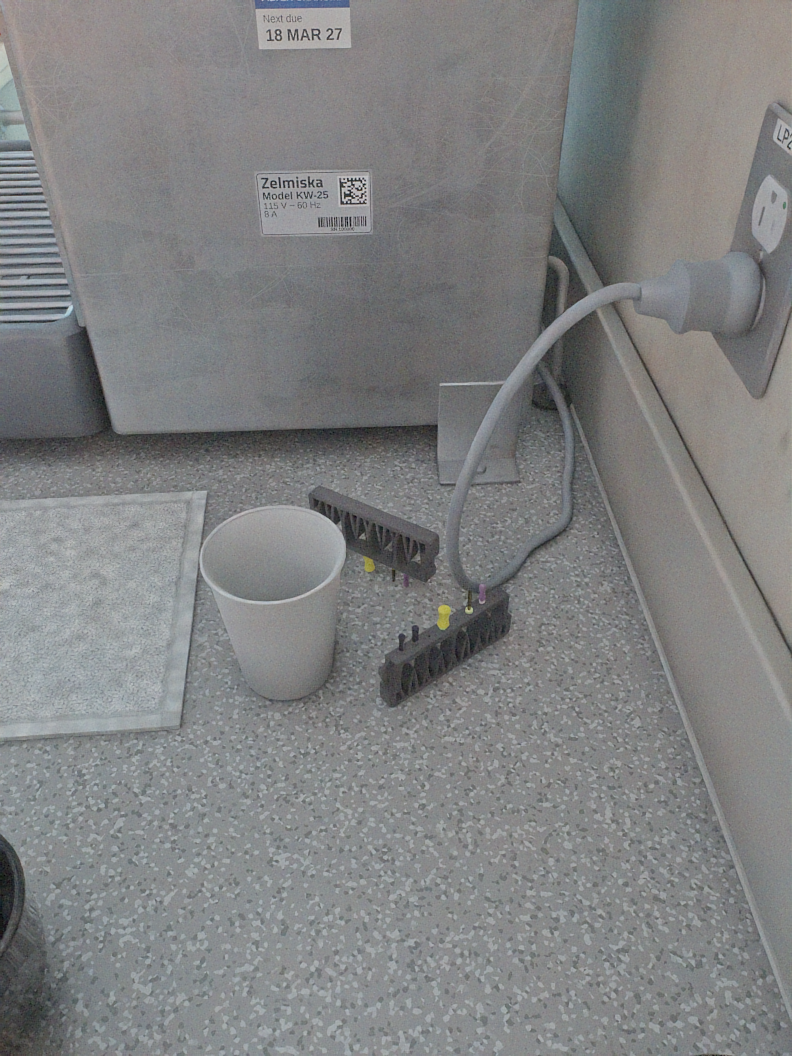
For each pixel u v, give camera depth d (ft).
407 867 1.384
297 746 1.556
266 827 1.438
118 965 1.273
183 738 1.570
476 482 2.111
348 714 1.608
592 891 1.353
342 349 1.966
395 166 1.706
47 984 1.254
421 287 1.876
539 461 2.187
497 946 1.291
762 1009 1.224
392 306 1.902
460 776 1.508
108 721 1.585
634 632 1.755
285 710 1.615
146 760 1.536
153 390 2.013
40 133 1.638
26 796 1.483
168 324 1.905
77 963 1.276
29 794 1.486
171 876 1.375
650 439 1.738
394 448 2.232
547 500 2.071
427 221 1.781
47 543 1.949
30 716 1.594
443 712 1.610
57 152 1.659
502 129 1.669
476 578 1.874
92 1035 1.203
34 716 1.594
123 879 1.372
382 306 1.901
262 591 1.676
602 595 1.834
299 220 1.765
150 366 1.972
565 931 1.307
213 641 1.744
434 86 1.614
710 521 1.511
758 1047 1.188
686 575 1.569
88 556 1.916
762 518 1.376
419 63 1.587
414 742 1.561
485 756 1.538
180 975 1.262
